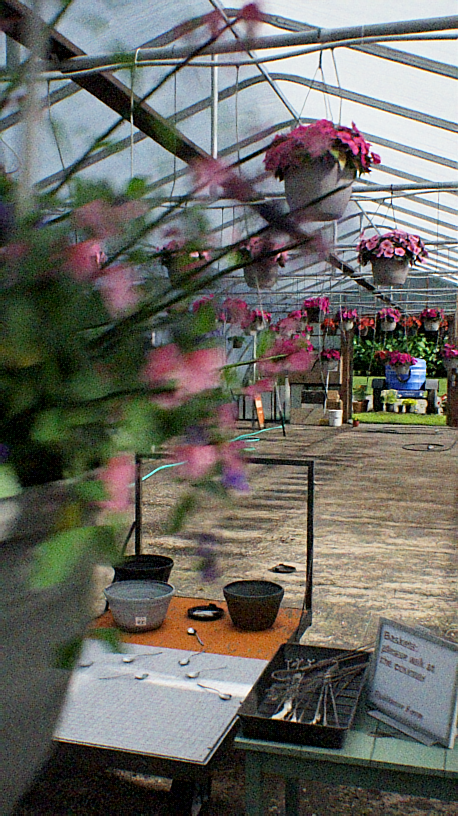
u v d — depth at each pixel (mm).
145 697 2721
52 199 337
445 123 6057
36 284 275
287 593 5222
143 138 6784
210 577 401
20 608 320
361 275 9933
